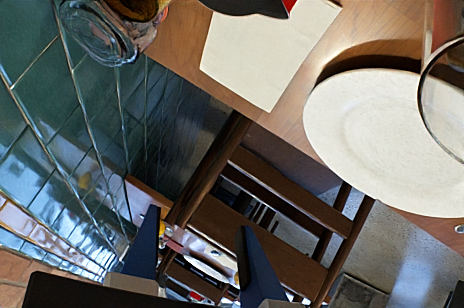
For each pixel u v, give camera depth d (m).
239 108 0.570
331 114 0.441
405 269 2.744
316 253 1.018
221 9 0.263
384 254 2.716
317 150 0.512
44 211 0.799
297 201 0.948
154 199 1.324
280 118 0.536
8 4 0.365
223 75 0.505
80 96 0.674
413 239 2.306
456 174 0.414
